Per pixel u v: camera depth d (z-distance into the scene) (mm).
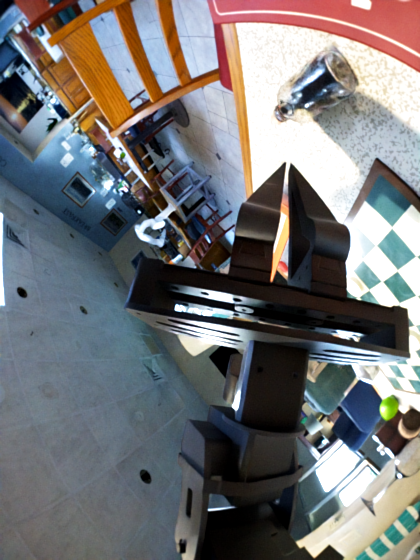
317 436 3950
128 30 247
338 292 81
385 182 129
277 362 81
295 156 219
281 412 74
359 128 119
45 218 3372
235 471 66
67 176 3553
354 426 1907
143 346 4108
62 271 2998
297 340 68
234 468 67
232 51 145
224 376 4680
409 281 166
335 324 100
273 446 70
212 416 100
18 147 2257
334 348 70
